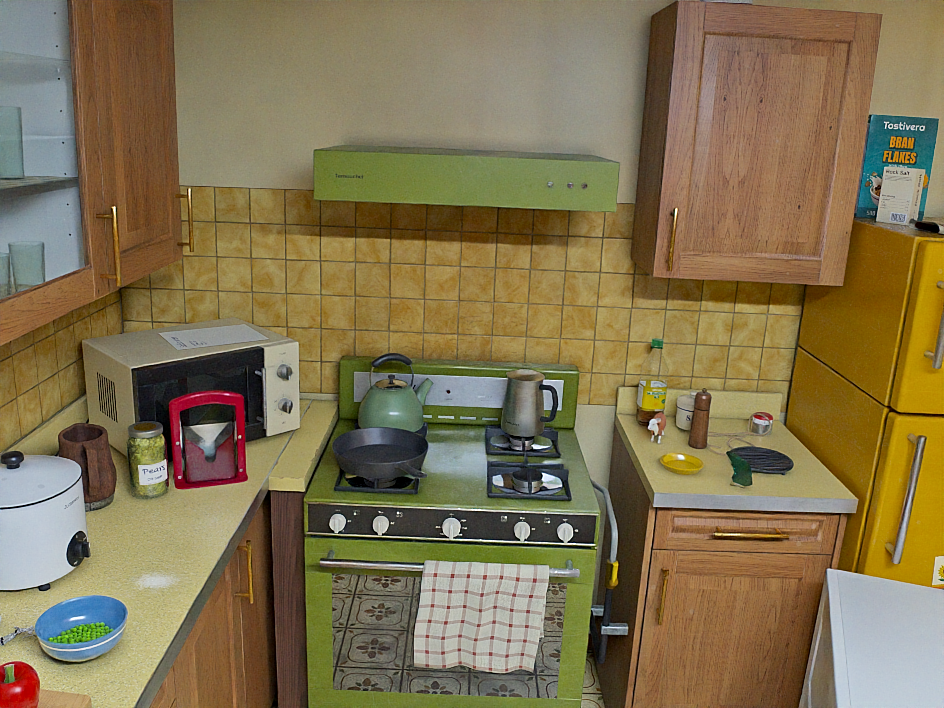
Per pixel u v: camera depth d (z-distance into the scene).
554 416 2.431
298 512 2.168
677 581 2.243
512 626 2.095
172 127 2.118
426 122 2.475
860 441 2.168
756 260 2.245
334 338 2.661
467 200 2.061
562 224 2.554
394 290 2.616
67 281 1.591
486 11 2.387
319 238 2.573
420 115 2.469
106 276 1.735
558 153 2.485
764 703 2.345
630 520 2.404
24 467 1.592
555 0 2.377
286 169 2.516
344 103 2.462
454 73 2.435
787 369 2.674
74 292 1.623
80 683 1.313
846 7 2.370
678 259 2.246
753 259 2.244
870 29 2.078
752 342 2.650
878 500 2.057
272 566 2.388
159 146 2.039
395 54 2.422
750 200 2.202
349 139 2.490
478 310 2.631
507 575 2.060
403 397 2.430
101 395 2.222
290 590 2.233
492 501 2.121
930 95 2.434
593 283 2.603
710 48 2.102
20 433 2.048
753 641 2.286
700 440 2.418
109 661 1.372
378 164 2.039
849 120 2.141
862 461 2.151
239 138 2.492
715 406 2.687
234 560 1.972
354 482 2.193
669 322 2.636
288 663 2.297
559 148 2.492
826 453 2.372
